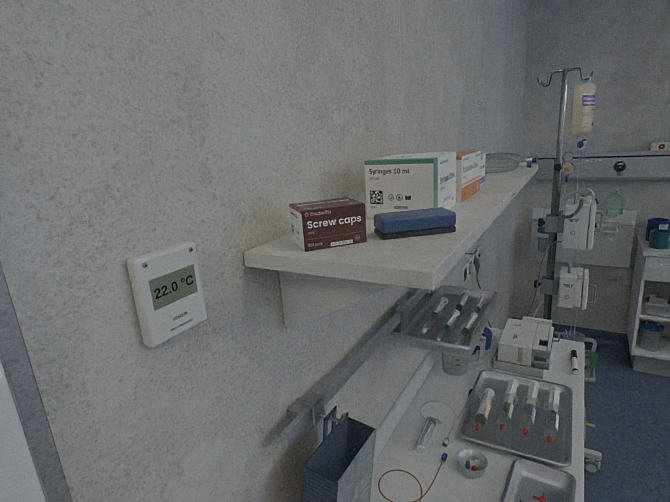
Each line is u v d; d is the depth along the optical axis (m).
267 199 0.615
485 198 0.851
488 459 1.016
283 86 0.627
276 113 0.618
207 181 0.513
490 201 0.815
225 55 0.522
